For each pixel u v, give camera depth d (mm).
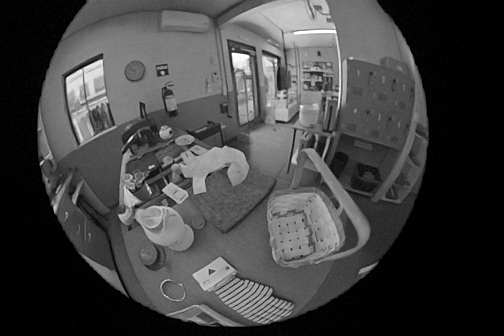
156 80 1258
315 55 3092
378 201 449
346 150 1015
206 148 690
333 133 932
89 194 580
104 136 859
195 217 281
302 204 240
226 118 2385
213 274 120
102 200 769
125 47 773
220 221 260
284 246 173
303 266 105
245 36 2208
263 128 3093
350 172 1005
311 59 3287
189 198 362
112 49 643
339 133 852
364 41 380
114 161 991
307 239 167
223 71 2046
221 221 260
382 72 292
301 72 3833
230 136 2592
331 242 100
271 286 79
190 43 1424
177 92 1533
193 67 1602
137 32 795
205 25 1317
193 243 207
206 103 1955
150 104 1285
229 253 183
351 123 720
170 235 153
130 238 165
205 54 1676
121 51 755
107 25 388
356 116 661
